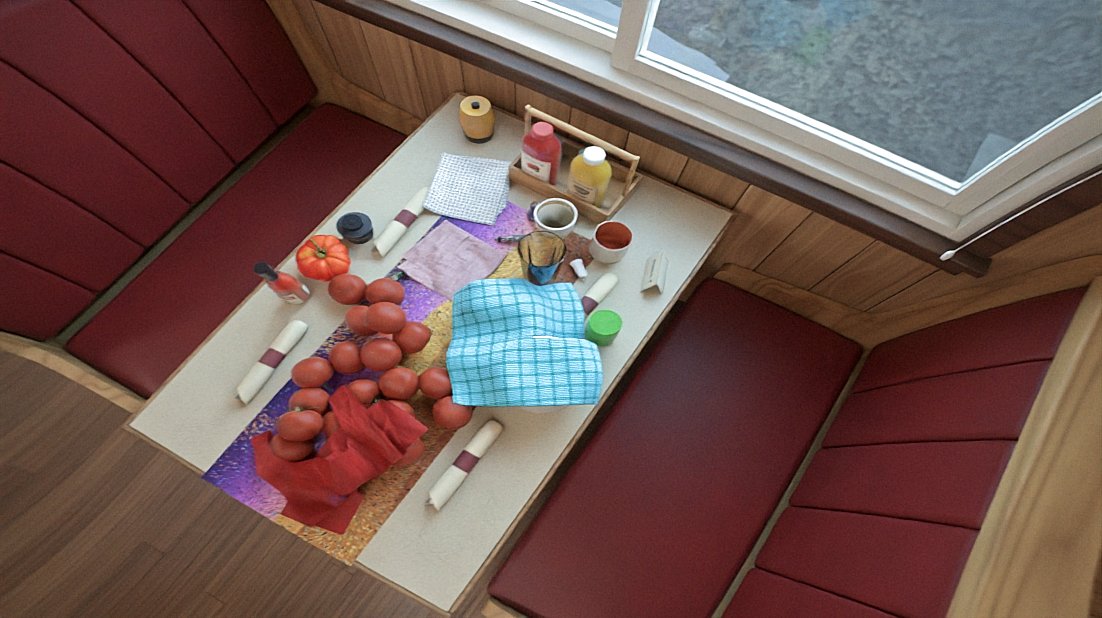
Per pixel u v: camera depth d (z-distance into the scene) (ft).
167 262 5.109
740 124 3.744
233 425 3.668
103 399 6.133
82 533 5.667
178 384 3.745
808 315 5.116
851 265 4.374
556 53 3.897
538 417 3.756
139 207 4.740
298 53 5.228
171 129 4.588
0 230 4.028
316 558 5.673
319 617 5.485
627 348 3.942
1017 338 3.400
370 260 4.102
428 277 4.056
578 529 4.451
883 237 3.848
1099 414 2.804
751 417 4.792
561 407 3.705
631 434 4.723
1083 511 2.641
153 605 5.468
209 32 4.449
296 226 5.252
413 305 3.993
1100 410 2.811
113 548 5.627
